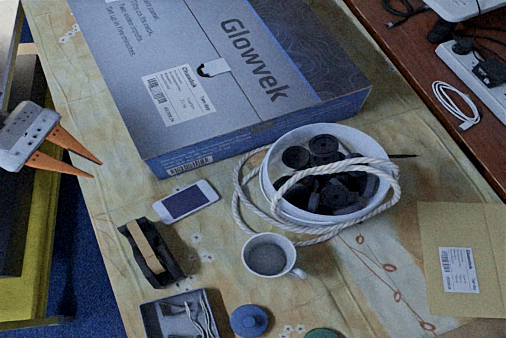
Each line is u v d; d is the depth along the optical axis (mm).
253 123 737
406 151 853
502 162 827
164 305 729
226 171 843
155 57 807
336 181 679
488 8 862
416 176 828
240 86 773
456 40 902
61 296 1449
